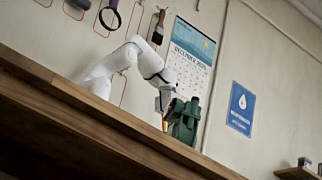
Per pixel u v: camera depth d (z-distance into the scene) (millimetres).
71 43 2455
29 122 1895
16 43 2279
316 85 3672
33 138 2020
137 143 1837
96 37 2552
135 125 1772
